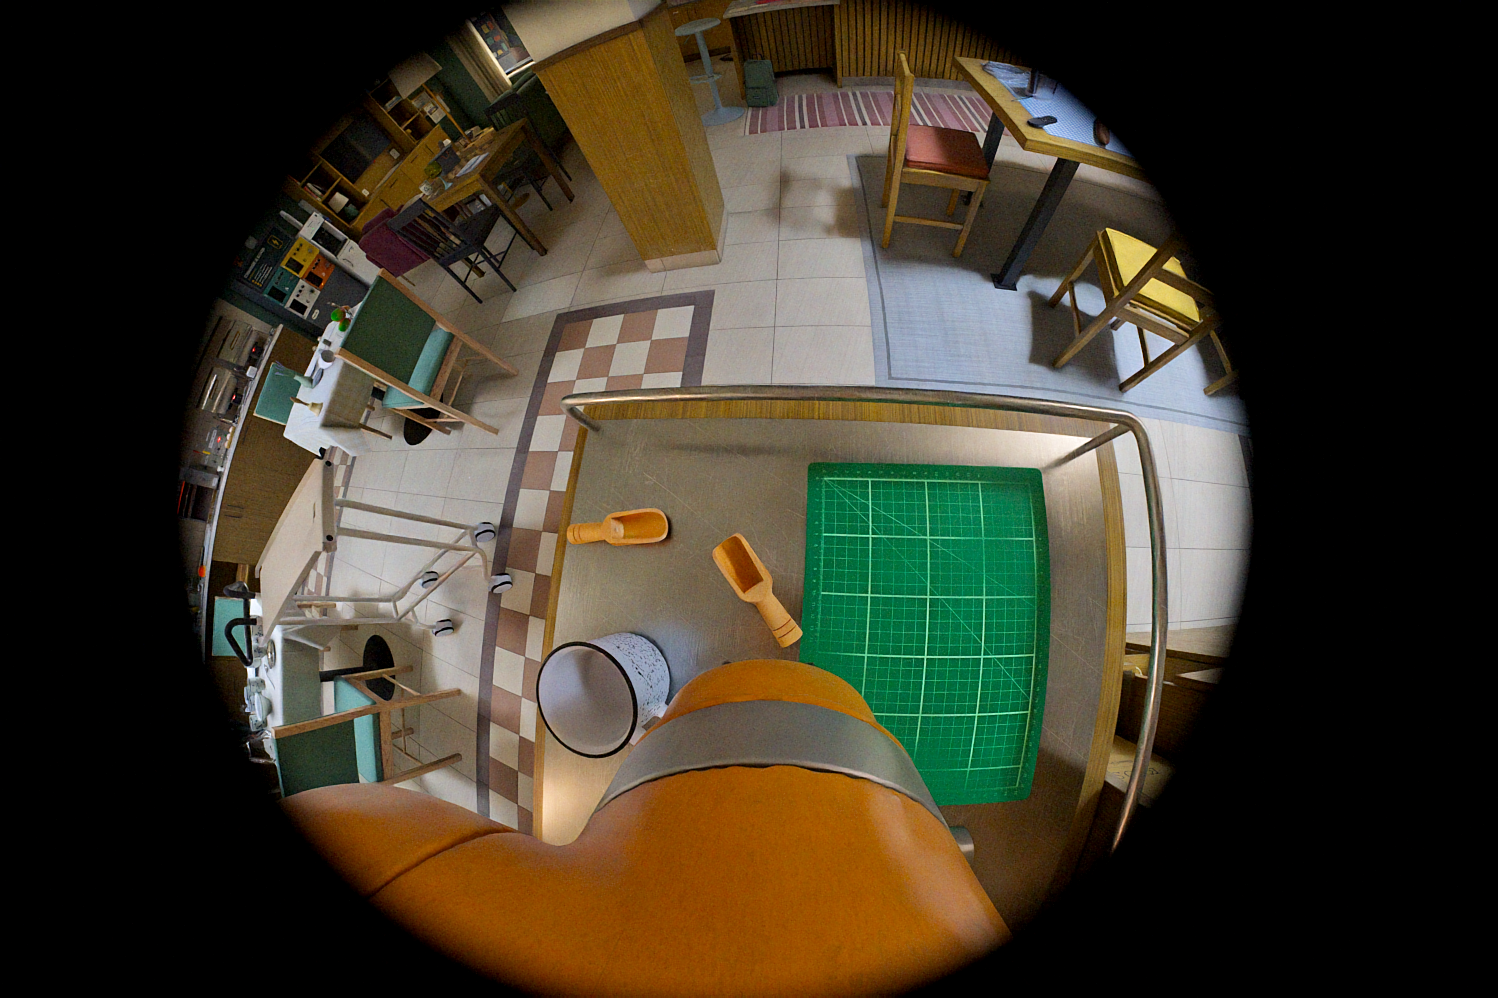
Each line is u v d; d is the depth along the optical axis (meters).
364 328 0.987
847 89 1.918
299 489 0.766
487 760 1.357
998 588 0.240
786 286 1.532
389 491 1.982
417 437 1.992
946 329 1.288
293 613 1.178
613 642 0.262
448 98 2.951
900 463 0.286
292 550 0.727
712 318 1.588
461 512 1.724
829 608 0.273
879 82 1.834
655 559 0.322
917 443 0.286
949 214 1.403
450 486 1.796
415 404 1.364
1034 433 0.259
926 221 1.234
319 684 1.075
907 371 1.293
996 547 0.248
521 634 1.458
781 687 0.093
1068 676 0.207
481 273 2.251
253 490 1.811
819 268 1.516
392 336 1.122
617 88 0.808
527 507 1.604
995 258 1.297
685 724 0.063
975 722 0.220
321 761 0.751
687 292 1.668
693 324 1.606
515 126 1.531
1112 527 0.222
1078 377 1.090
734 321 1.553
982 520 0.256
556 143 2.778
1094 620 0.210
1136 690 0.404
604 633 0.317
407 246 2.144
